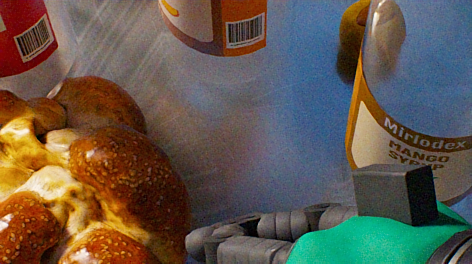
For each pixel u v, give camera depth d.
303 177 0.802
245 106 0.817
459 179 0.701
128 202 0.737
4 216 0.720
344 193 0.798
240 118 0.815
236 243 0.566
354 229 0.528
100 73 0.826
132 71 0.826
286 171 0.803
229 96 0.820
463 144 0.647
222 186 0.801
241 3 0.715
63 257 0.720
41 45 0.761
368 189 0.534
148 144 0.748
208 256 0.580
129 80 0.824
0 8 0.699
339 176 0.802
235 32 0.747
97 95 0.778
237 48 0.768
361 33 0.796
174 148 0.809
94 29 0.836
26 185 0.751
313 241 0.526
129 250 0.721
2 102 0.764
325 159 0.805
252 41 0.764
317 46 0.830
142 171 0.736
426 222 0.522
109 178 0.734
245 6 0.720
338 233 0.529
